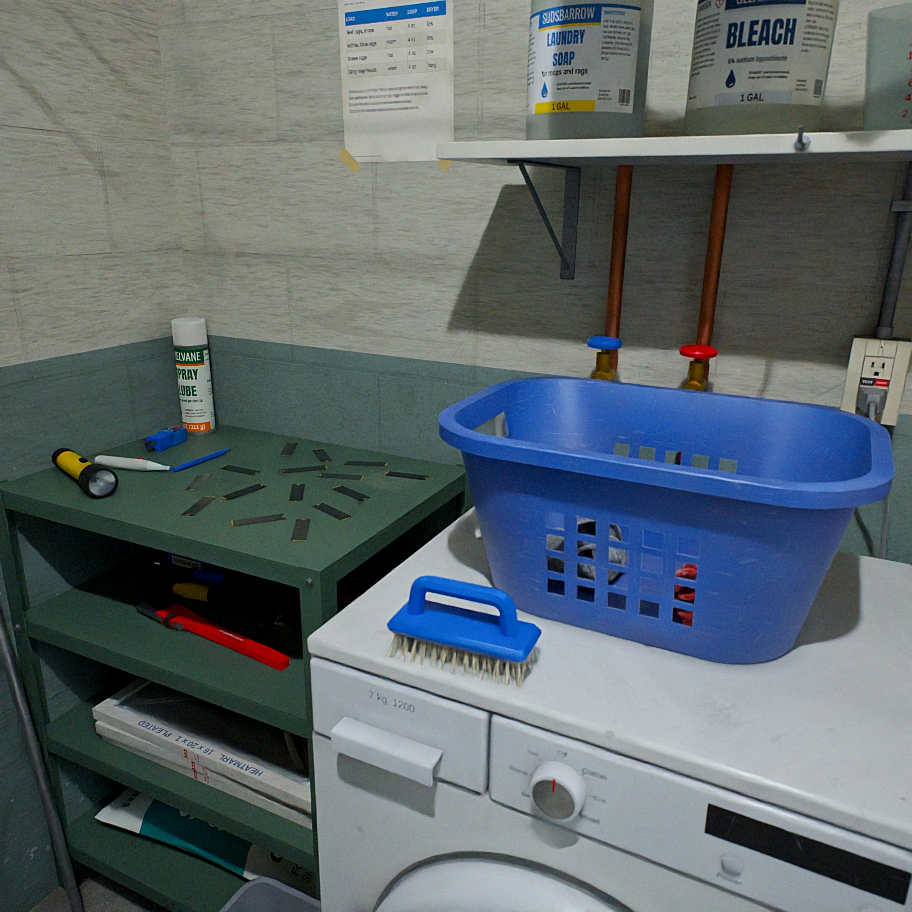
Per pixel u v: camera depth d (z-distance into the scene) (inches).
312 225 56.33
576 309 49.23
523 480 31.09
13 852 57.24
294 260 57.90
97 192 54.95
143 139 57.76
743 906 26.56
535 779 27.88
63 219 52.94
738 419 37.52
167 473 53.89
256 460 56.81
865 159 36.46
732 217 43.74
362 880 35.18
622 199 44.40
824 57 33.99
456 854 32.50
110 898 60.34
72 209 53.42
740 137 33.04
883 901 24.08
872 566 39.60
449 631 29.87
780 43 33.10
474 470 32.62
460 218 51.04
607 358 45.94
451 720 29.94
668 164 42.18
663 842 27.10
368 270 55.28
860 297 42.05
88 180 54.20
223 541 43.41
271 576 41.61
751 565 28.30
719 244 42.83
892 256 40.14
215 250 61.00
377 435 59.00
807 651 31.98
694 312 46.07
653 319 47.25
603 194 46.52
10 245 49.94
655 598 30.81
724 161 38.69
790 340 44.17
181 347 60.05
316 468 55.13
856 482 26.34
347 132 52.94
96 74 53.63
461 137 49.48
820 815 24.29
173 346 63.22
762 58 33.37
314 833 45.76
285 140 55.35
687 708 28.23
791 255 42.95
